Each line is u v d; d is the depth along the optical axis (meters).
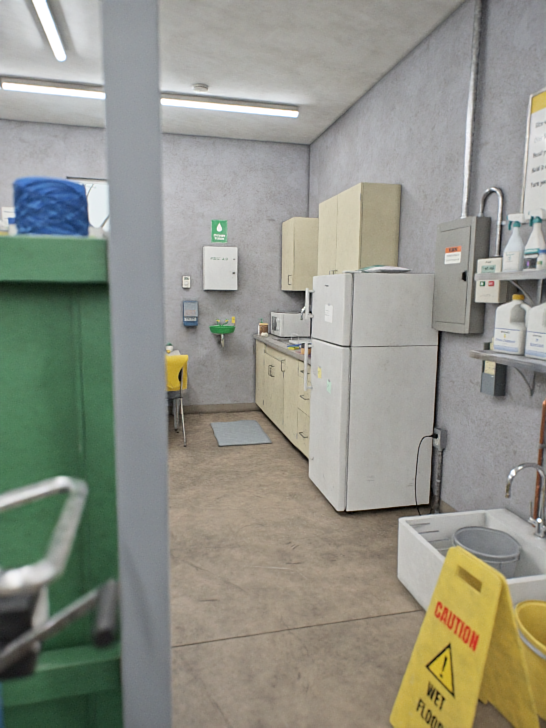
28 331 1.062
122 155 0.902
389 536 2.901
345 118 4.599
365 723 1.647
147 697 1.055
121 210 0.914
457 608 1.510
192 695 1.752
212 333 5.665
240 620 2.150
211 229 5.506
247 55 3.522
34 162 5.027
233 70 3.763
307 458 4.176
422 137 3.316
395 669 1.882
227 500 3.374
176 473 3.862
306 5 2.905
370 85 4.011
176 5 2.919
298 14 2.999
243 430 5.031
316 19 3.052
